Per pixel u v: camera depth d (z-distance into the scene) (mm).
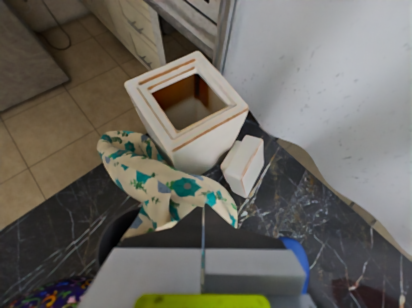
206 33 550
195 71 205
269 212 291
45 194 1036
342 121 252
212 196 148
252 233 87
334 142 280
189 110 289
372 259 273
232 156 262
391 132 205
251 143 256
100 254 172
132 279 59
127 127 1248
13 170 1078
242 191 268
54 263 244
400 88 184
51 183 1063
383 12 148
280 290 64
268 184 310
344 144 265
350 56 184
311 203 302
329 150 294
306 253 271
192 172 257
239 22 267
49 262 244
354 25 164
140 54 1284
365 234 288
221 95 190
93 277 168
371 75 191
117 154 212
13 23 913
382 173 233
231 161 248
